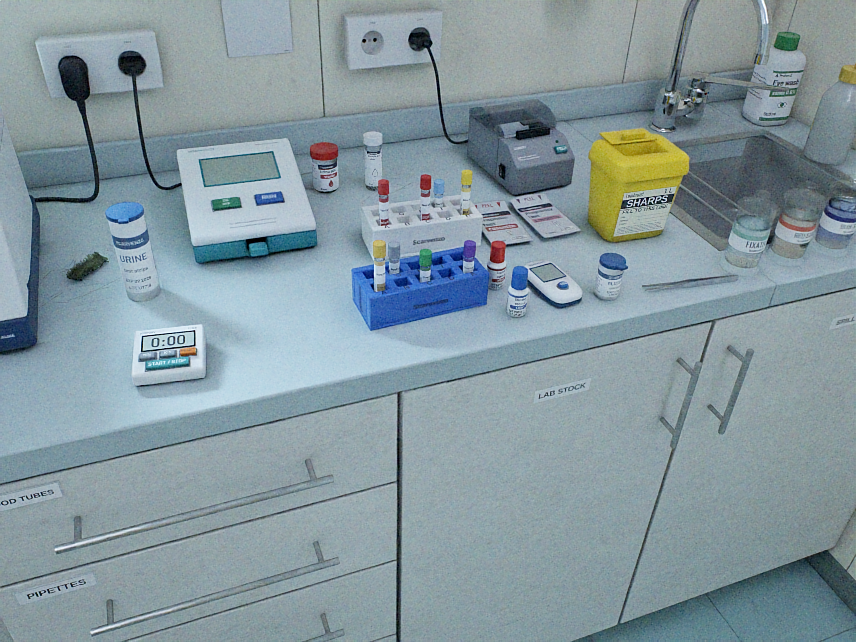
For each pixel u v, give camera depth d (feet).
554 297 3.229
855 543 5.291
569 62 4.749
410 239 3.498
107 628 2.989
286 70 4.153
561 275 3.348
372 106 4.451
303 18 4.028
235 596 3.368
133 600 3.146
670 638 5.228
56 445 2.555
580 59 4.765
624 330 3.256
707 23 4.946
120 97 3.930
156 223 3.734
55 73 3.645
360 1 4.082
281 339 3.029
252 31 3.965
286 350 2.974
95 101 3.898
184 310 3.166
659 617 5.354
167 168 4.176
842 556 5.427
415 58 4.244
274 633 3.633
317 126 4.345
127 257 3.073
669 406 3.715
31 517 2.706
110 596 3.083
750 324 3.566
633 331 3.280
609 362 3.356
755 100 4.912
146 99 3.981
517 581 4.156
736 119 5.035
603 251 3.637
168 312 3.152
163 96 4.003
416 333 3.084
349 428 3.018
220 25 3.902
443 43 4.384
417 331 3.094
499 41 4.501
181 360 2.783
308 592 3.542
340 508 3.278
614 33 4.745
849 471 4.838
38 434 2.579
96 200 3.905
